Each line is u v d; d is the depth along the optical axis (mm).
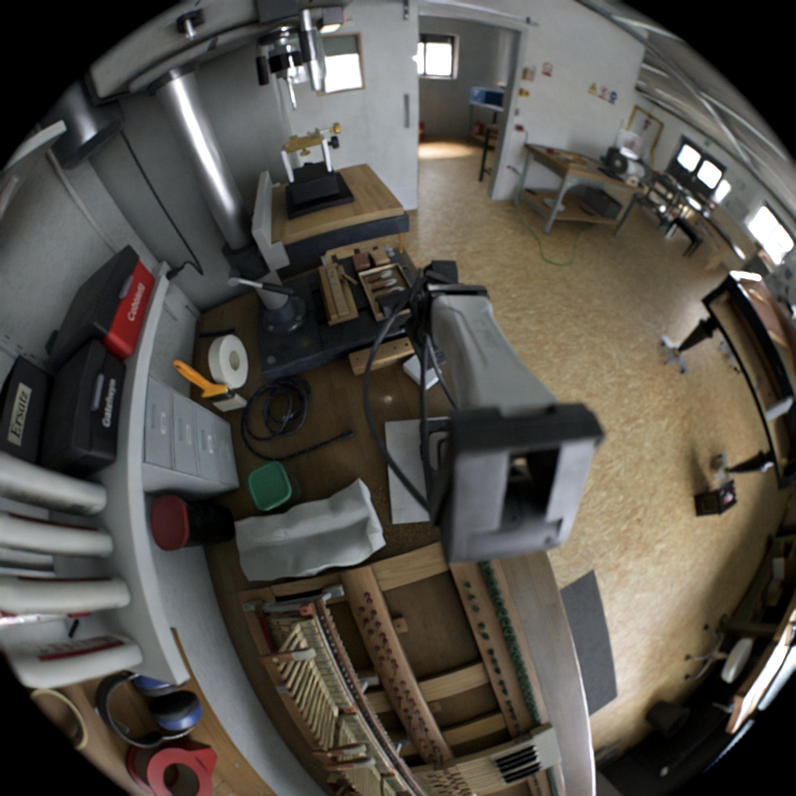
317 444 589
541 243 2153
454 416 145
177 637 282
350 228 362
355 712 278
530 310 1832
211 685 285
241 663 401
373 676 376
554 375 1639
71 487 118
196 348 701
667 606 1017
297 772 246
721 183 1432
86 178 165
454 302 266
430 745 304
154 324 247
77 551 100
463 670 394
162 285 266
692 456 1386
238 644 420
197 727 166
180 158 319
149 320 237
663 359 1691
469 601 446
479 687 387
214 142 214
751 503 1140
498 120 2909
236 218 347
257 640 409
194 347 703
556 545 168
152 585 146
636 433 1479
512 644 402
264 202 330
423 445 272
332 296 649
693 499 1270
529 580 474
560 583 1196
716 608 874
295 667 245
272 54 115
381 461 574
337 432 598
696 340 1347
